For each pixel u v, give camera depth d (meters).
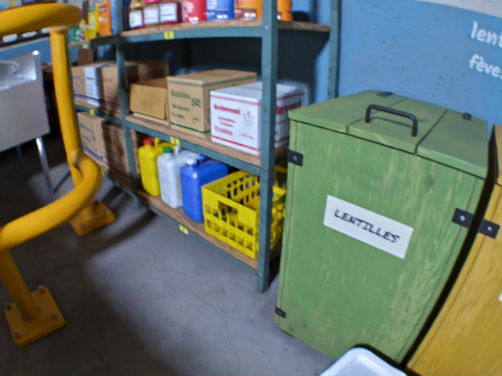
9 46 2.416
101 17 1.392
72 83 1.927
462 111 0.806
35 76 1.495
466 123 0.658
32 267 1.215
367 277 0.662
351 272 0.691
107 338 0.934
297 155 0.691
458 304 0.509
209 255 1.357
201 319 1.041
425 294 0.564
